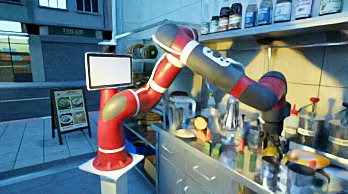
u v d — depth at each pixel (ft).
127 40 8.468
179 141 3.483
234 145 3.248
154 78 3.202
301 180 1.948
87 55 2.760
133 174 7.432
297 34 3.273
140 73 7.706
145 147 7.427
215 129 4.026
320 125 2.837
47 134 11.386
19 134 11.342
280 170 2.494
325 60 3.073
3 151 9.194
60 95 10.092
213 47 4.882
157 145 4.448
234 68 2.032
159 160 4.462
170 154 4.017
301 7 2.786
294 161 2.589
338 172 2.467
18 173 7.401
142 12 8.350
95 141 10.479
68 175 7.303
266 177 2.327
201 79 5.579
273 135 2.484
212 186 3.018
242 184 2.618
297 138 3.067
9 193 6.290
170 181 4.121
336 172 2.466
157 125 4.244
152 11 7.608
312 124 2.855
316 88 3.210
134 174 7.433
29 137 10.918
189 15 5.760
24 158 8.548
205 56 2.112
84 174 7.383
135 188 6.603
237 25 3.726
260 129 2.721
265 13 3.235
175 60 2.963
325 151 2.788
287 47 3.391
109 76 3.087
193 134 3.694
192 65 2.201
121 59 3.227
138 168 6.803
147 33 8.135
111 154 3.201
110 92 3.110
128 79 3.394
